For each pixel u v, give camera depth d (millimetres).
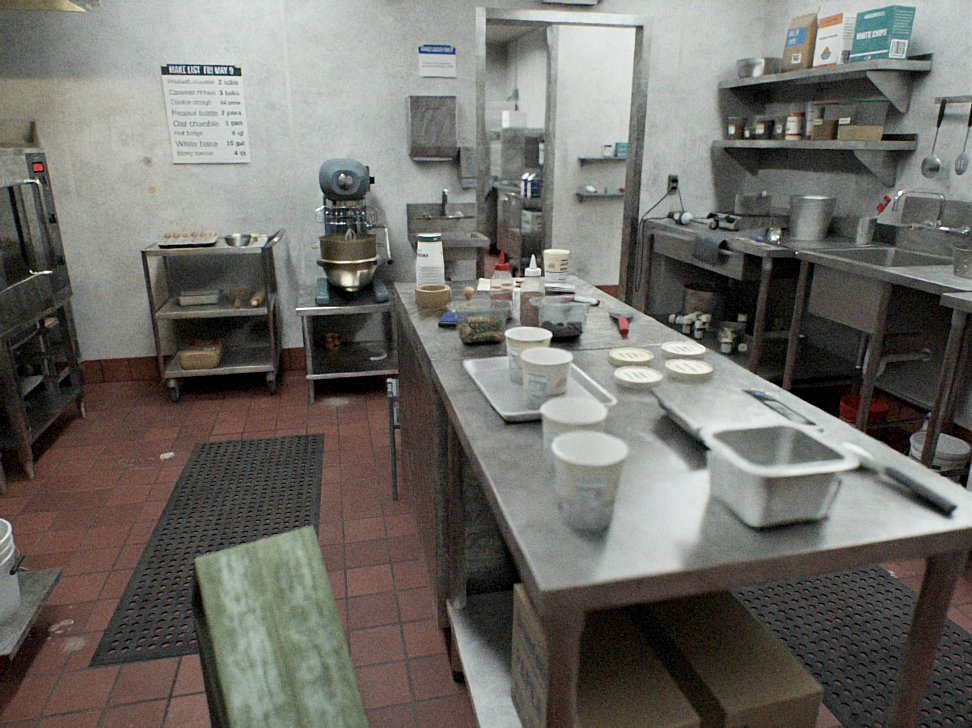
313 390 3718
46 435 3338
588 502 879
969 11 2922
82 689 1792
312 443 3262
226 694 991
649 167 4419
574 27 5368
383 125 3971
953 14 2997
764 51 4303
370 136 3974
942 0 3045
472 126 4086
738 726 1073
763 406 1194
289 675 1033
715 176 4543
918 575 2276
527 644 1297
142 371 4097
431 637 1990
